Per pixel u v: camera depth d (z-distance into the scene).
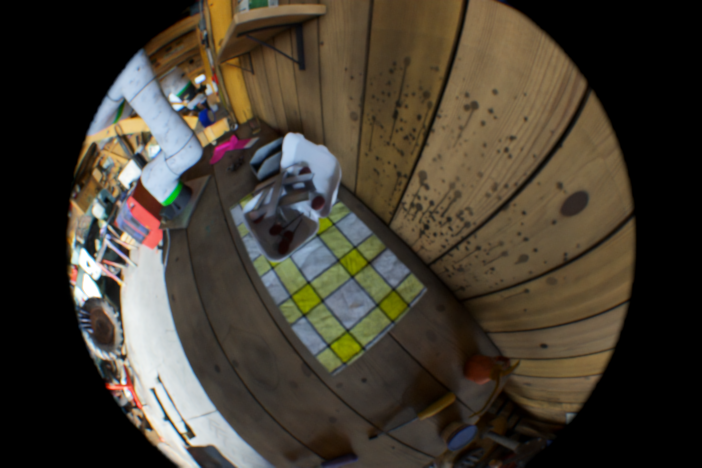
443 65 0.097
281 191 0.358
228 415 0.169
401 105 0.189
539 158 0.080
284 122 0.539
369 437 0.186
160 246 1.164
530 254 0.144
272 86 0.404
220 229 0.412
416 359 0.290
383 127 0.247
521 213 0.137
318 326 0.319
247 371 0.251
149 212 0.830
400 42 0.100
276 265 0.374
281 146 0.537
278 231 0.388
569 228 0.072
